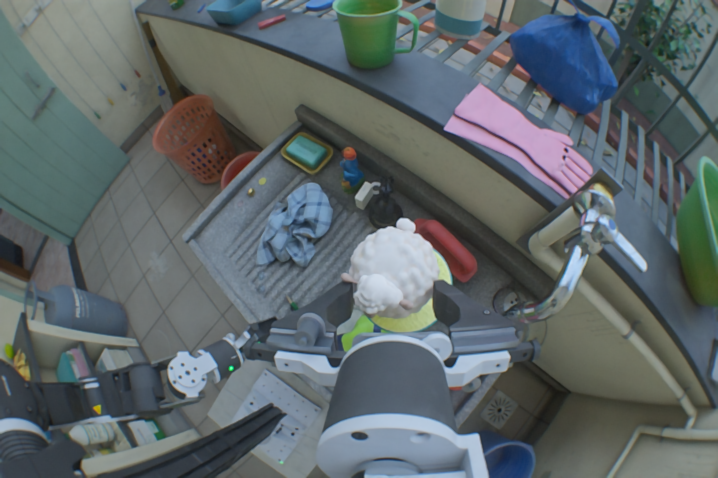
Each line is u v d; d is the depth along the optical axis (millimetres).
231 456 333
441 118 393
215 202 638
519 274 499
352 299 226
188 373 297
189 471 239
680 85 216
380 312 213
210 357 328
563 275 210
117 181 1679
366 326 457
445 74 433
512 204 416
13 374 87
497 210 460
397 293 202
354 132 623
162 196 1555
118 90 1415
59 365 598
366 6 409
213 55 843
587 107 348
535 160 344
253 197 658
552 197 330
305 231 581
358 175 628
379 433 72
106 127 1494
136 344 1163
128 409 236
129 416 246
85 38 914
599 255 307
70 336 704
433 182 551
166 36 1079
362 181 641
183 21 724
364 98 491
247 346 149
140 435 739
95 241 1486
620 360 416
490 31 530
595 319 422
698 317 201
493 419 942
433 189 559
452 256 527
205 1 754
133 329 1221
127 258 1404
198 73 1205
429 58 454
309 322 148
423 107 404
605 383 545
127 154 1782
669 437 190
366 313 214
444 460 73
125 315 1245
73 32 795
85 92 1167
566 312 500
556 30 309
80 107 1192
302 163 673
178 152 1177
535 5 1665
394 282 206
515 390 984
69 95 1053
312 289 562
